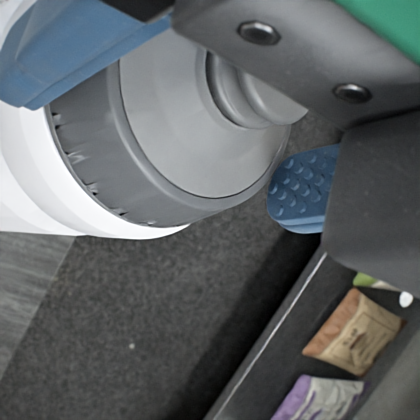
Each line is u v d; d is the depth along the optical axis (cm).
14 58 11.6
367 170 7.8
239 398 200.3
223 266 206.8
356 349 203.6
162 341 209.7
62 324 186.4
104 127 13.7
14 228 19.9
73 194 15.3
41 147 14.7
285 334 195.7
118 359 204.0
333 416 217.3
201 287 206.6
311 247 223.2
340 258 8.0
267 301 225.4
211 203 15.3
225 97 13.7
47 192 15.5
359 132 8.1
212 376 230.7
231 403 199.6
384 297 212.9
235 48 7.4
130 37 9.4
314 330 202.1
